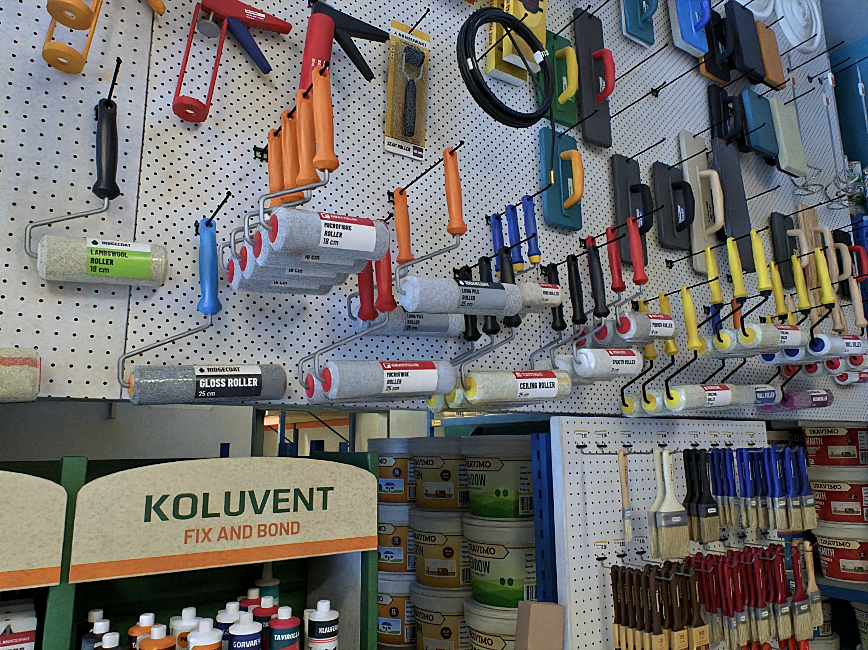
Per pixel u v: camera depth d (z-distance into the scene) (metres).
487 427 5.991
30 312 0.976
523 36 1.499
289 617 0.982
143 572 0.955
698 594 1.505
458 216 1.186
